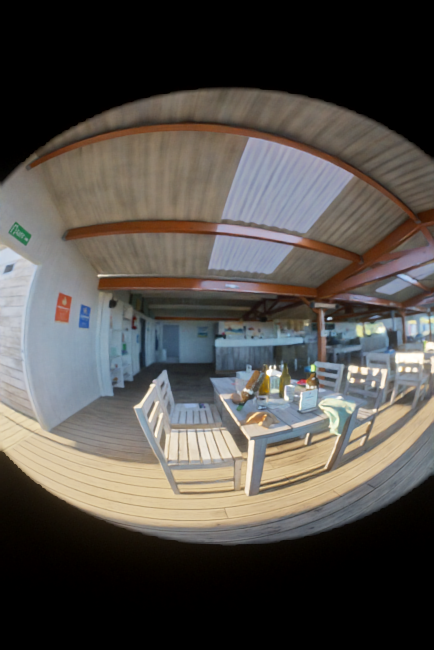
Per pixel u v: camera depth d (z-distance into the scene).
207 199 1.300
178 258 2.247
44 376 1.029
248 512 0.316
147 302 6.012
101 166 0.629
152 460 0.863
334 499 0.285
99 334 2.397
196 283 2.735
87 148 0.351
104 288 2.390
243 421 0.712
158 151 0.652
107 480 0.436
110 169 0.701
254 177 1.033
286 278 2.907
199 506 0.372
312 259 2.319
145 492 0.430
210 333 7.452
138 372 4.490
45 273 1.094
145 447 1.052
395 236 1.375
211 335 7.446
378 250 1.721
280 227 1.695
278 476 0.700
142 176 0.888
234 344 5.182
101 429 1.176
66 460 0.447
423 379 1.160
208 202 1.335
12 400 0.709
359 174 0.667
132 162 0.710
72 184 0.688
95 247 1.692
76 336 1.796
